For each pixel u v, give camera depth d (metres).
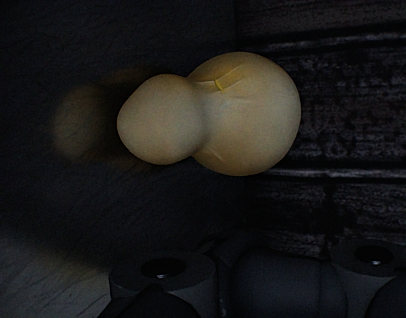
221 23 0.363
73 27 0.249
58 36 0.241
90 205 0.261
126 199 0.283
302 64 0.379
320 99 0.375
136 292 0.076
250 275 0.084
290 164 0.395
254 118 0.272
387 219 0.355
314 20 0.369
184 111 0.248
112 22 0.271
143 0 0.292
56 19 0.239
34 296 0.231
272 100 0.275
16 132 0.223
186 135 0.250
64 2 0.243
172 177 0.318
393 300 0.073
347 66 0.359
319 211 0.385
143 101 0.252
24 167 0.227
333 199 0.378
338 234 0.378
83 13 0.254
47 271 0.238
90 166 0.261
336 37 0.361
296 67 0.383
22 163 0.226
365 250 0.084
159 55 0.305
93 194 0.263
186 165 0.330
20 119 0.224
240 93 0.272
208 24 0.349
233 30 0.377
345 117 0.365
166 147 0.247
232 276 0.088
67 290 0.248
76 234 0.253
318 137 0.379
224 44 0.367
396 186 0.349
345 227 0.375
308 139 0.384
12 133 0.221
